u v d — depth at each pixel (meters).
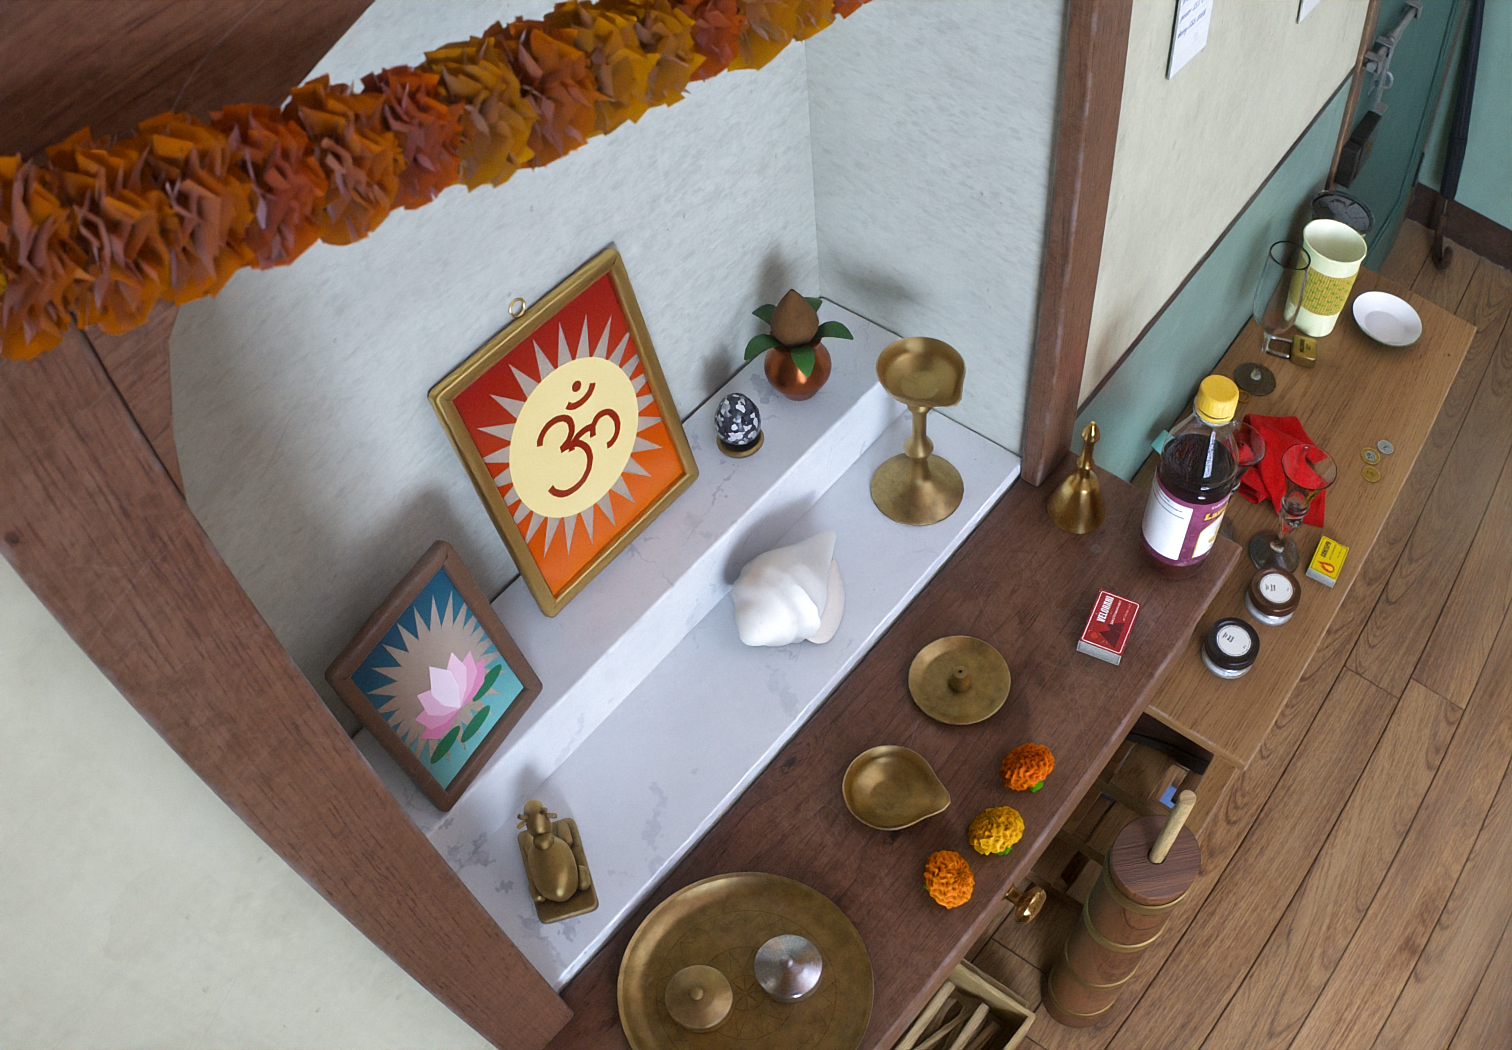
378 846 0.518
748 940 0.837
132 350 0.305
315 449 0.703
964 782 0.904
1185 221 1.130
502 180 0.319
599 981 0.825
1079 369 0.994
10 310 0.219
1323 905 1.790
